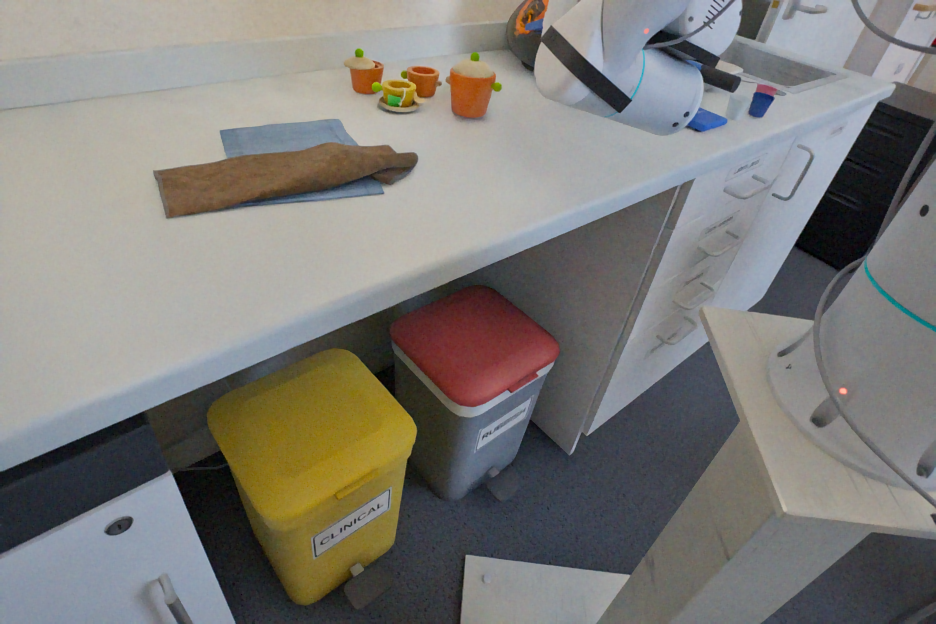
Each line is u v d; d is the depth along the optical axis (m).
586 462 1.448
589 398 1.318
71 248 0.500
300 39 0.914
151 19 0.774
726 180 1.034
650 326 1.228
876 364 0.373
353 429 0.936
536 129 0.869
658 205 0.990
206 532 1.182
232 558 1.146
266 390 0.979
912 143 2.030
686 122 0.700
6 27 0.676
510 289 1.407
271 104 0.822
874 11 3.371
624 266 1.099
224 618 0.710
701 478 0.606
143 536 0.523
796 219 1.637
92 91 0.758
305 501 0.832
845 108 1.249
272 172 0.634
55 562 0.467
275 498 0.827
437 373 1.073
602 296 1.172
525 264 1.329
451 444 1.152
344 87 0.916
